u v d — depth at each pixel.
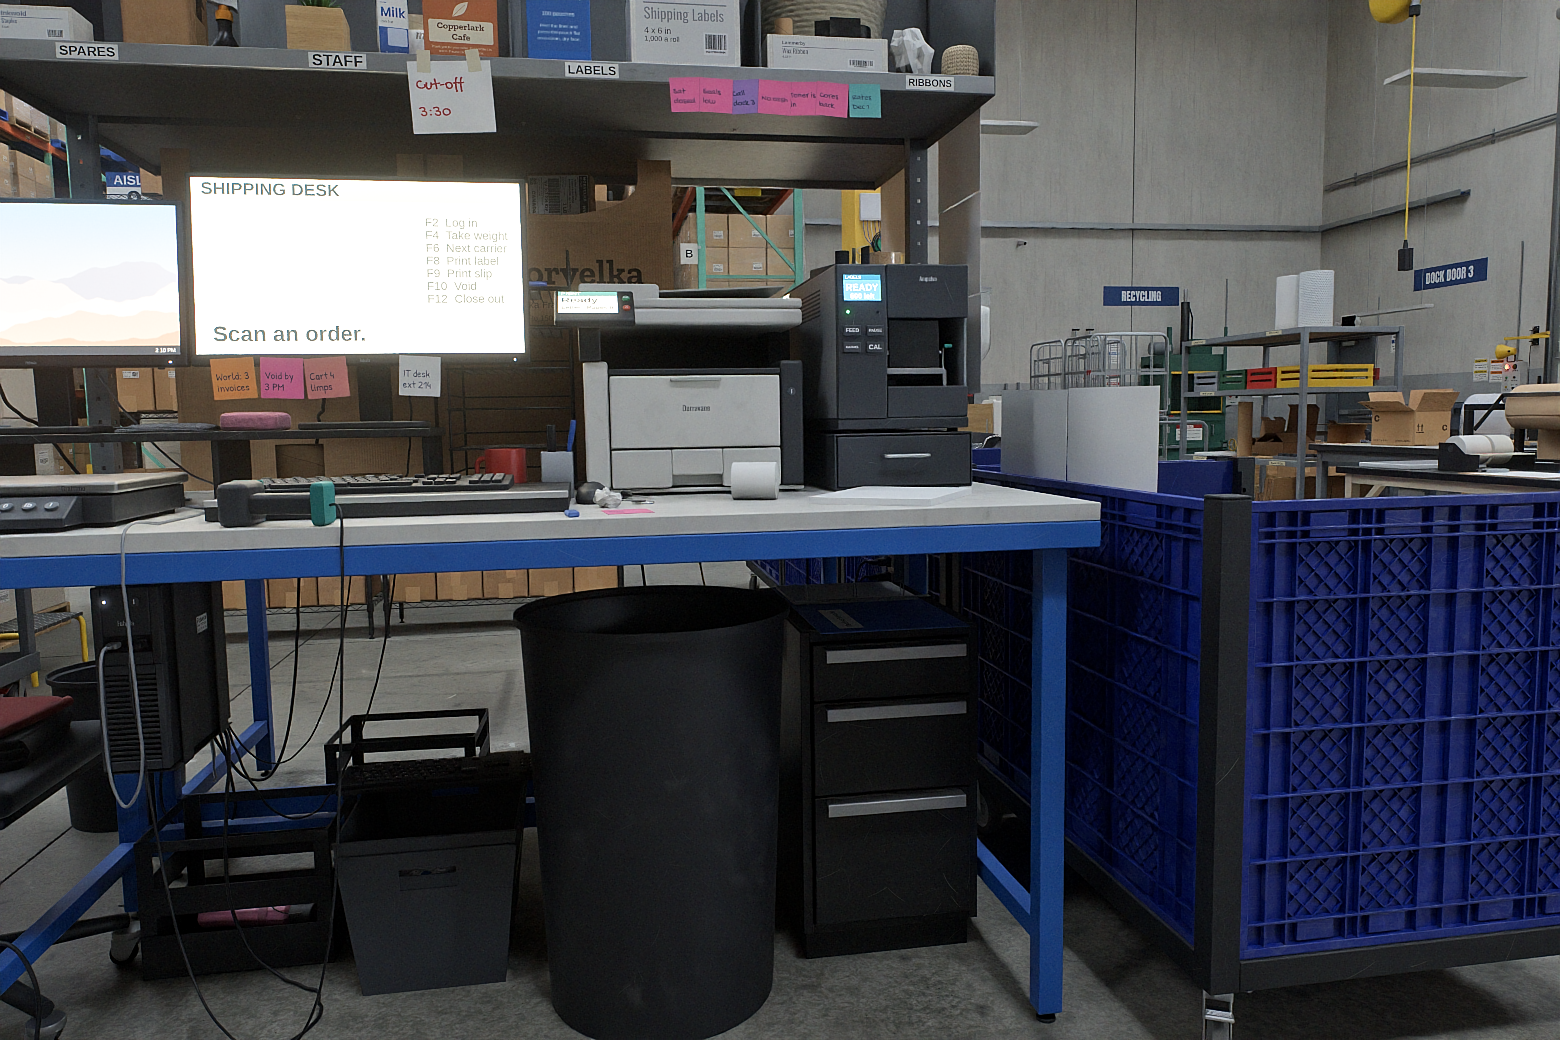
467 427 2.594
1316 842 1.719
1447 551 1.711
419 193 2.071
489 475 1.891
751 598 2.180
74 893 2.115
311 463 2.057
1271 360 16.240
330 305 2.044
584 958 1.887
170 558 1.555
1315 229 15.997
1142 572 1.894
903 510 1.739
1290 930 1.726
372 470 2.566
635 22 2.098
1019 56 15.148
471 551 1.626
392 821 2.439
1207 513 1.654
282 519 1.721
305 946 2.175
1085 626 2.109
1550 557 1.740
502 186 2.097
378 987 2.060
